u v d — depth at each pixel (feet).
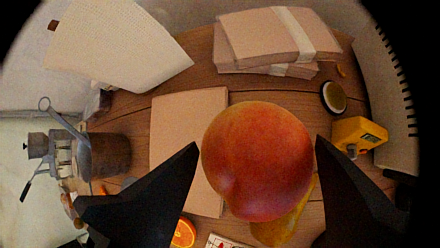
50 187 2.117
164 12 0.758
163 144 0.827
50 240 1.673
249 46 0.424
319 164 0.179
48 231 1.720
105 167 0.782
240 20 0.414
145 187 0.202
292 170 0.172
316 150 0.194
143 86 0.778
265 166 0.181
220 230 0.794
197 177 0.763
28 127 1.363
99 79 0.543
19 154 1.108
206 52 0.729
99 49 0.338
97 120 1.212
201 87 0.764
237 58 0.447
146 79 0.707
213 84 0.737
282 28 0.352
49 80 0.961
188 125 0.758
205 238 0.837
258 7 0.639
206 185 0.748
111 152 0.818
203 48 0.733
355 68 0.340
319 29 0.269
